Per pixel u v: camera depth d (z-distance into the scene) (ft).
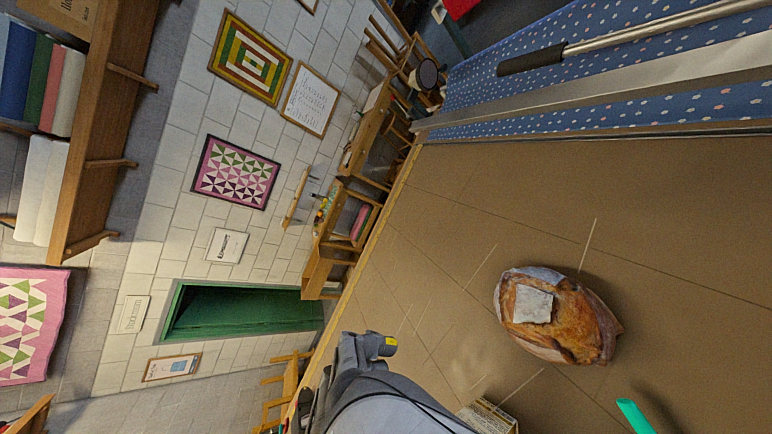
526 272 1.106
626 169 1.009
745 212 0.716
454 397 1.349
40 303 4.766
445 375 1.451
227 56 5.056
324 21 5.829
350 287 3.287
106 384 6.362
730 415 0.631
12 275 4.399
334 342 3.127
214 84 5.144
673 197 0.859
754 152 0.739
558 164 1.278
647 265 0.859
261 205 6.744
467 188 1.857
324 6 5.703
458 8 2.179
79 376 5.928
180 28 4.538
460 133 2.200
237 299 9.562
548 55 0.963
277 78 5.728
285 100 5.989
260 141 6.099
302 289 7.843
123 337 6.135
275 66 5.608
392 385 0.177
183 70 4.789
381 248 2.846
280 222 7.098
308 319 10.357
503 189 1.545
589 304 0.863
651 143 0.966
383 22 6.642
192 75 4.893
